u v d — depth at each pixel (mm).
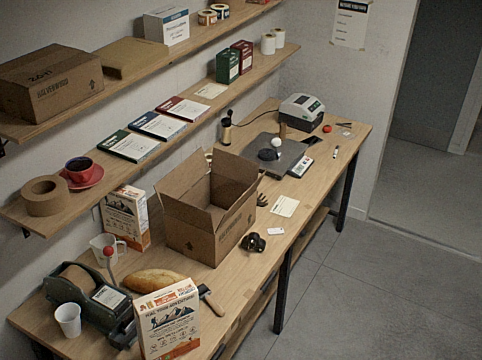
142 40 1846
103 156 1908
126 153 1891
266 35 2793
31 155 1691
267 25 3004
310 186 2541
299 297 3075
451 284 3195
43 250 1893
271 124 3065
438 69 4164
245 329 2633
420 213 3784
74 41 1698
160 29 1851
